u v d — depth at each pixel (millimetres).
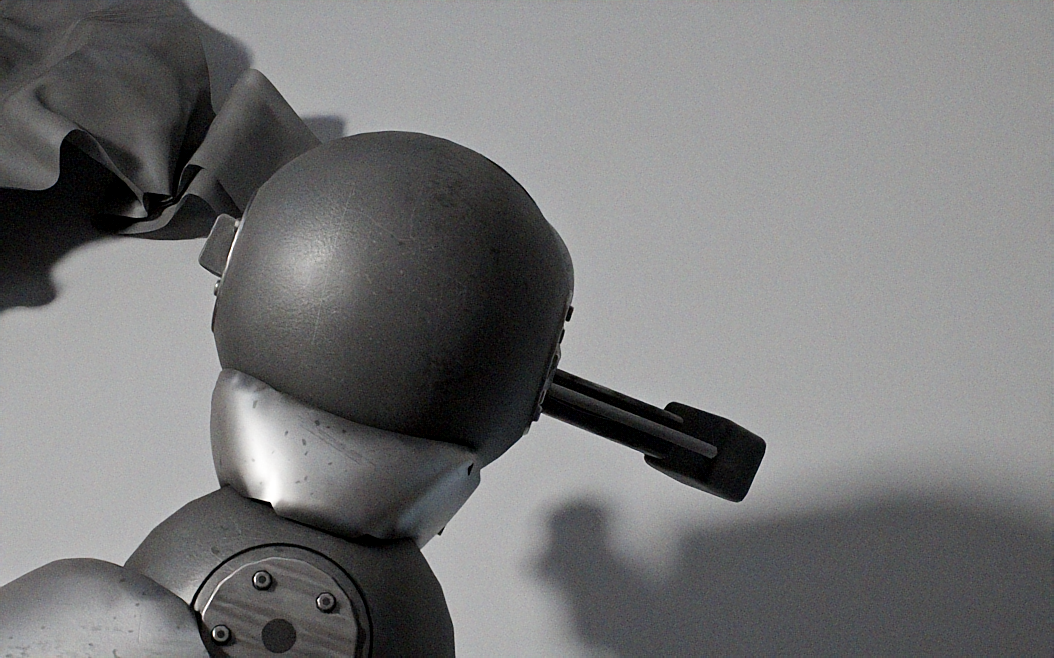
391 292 609
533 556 956
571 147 1090
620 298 1036
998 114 1098
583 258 1050
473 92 1112
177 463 986
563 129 1097
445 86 1114
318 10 1146
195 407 1003
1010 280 1039
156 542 612
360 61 1125
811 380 1007
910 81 1112
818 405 999
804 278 1041
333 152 631
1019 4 1142
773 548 956
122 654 585
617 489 975
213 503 614
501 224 623
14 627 592
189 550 603
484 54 1126
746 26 1135
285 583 596
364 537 609
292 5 1148
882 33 1131
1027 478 975
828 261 1047
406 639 603
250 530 602
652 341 1021
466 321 613
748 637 932
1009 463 980
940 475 977
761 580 947
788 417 996
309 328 612
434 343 610
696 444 742
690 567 952
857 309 1030
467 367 615
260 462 609
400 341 609
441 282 611
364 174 621
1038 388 1003
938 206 1065
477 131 1097
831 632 932
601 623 936
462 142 1093
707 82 1113
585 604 942
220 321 633
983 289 1036
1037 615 936
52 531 966
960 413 996
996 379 1006
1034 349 1015
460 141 1093
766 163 1082
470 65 1122
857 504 969
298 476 605
